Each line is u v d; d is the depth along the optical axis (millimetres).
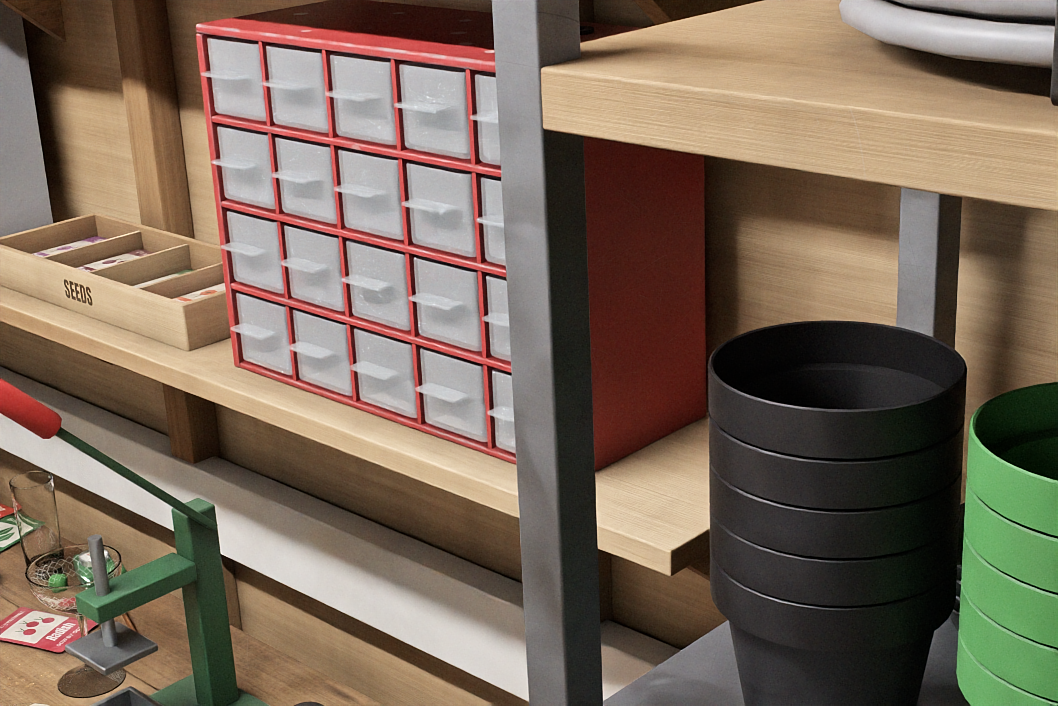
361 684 1819
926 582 818
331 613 1821
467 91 1134
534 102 762
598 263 1144
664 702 938
